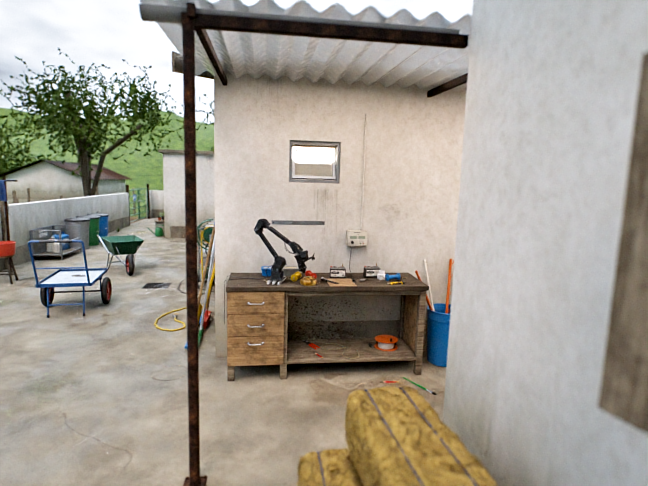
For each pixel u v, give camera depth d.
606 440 1.374
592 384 1.435
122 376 3.841
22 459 2.695
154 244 11.223
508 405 1.922
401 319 4.452
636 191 1.041
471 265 2.276
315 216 4.253
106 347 4.472
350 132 4.182
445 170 4.364
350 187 4.259
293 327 4.386
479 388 2.180
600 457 1.398
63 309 5.673
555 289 1.621
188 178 2.240
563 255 1.579
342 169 4.223
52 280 5.563
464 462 1.551
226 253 4.188
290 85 4.044
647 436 1.228
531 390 1.759
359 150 4.218
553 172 1.638
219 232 4.150
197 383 2.416
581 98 1.497
